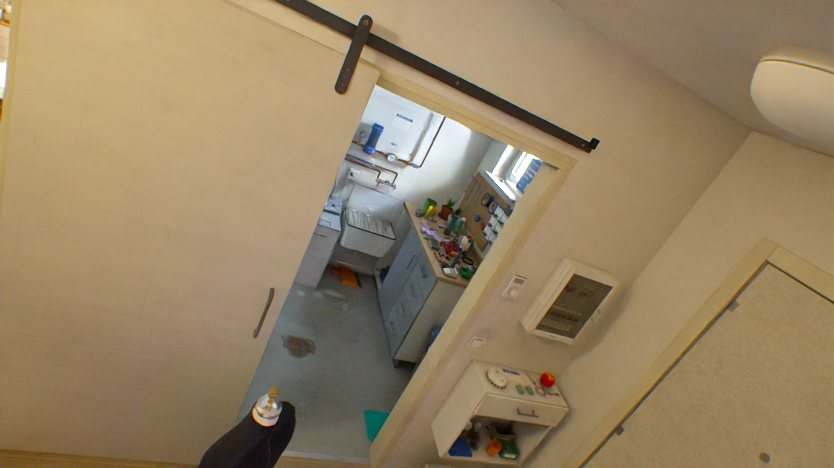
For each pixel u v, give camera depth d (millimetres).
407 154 3909
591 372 2343
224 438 1660
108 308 1660
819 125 834
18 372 1713
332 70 1415
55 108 1306
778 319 1662
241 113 1421
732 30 917
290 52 1364
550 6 1513
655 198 2027
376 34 1441
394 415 2507
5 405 1775
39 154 1357
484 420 2568
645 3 1031
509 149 3793
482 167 4060
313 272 3775
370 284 4335
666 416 1928
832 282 1540
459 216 4136
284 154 1514
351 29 1381
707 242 1989
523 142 1741
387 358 3508
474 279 2170
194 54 1312
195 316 1757
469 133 3955
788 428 1543
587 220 2007
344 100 1468
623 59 1663
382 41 1416
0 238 1454
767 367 1649
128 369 1814
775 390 1607
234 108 1409
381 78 1509
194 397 1960
